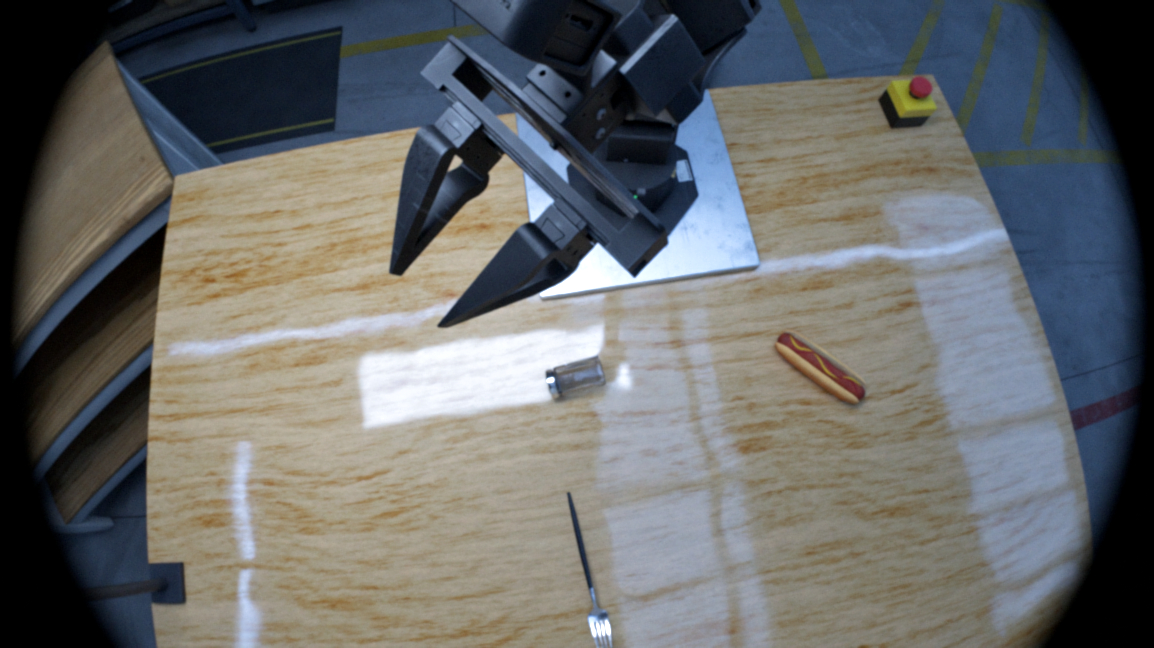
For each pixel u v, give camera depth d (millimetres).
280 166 842
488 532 667
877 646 613
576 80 199
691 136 828
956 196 811
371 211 812
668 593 642
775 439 698
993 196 1847
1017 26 2152
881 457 688
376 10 2158
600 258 765
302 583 646
